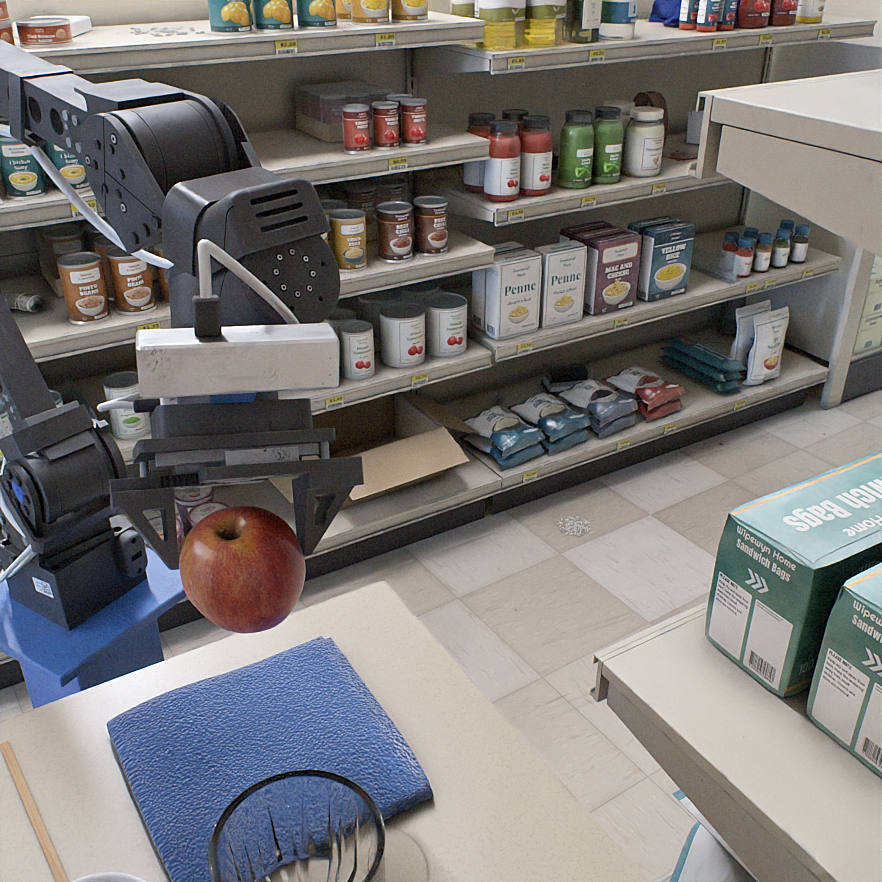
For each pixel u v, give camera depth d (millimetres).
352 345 2039
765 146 425
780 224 2691
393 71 2177
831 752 584
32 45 1538
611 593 2171
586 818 577
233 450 512
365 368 2072
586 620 2090
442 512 2263
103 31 1737
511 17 1922
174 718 622
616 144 2169
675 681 637
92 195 1618
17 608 904
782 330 2723
